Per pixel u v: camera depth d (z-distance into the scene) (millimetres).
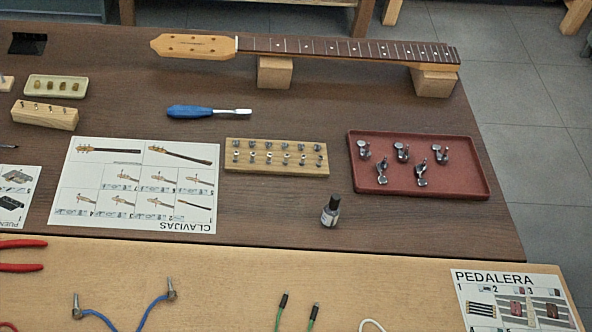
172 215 1058
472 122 1246
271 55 1270
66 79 1292
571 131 2411
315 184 1118
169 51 1259
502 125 2422
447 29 2865
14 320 914
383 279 983
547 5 3034
